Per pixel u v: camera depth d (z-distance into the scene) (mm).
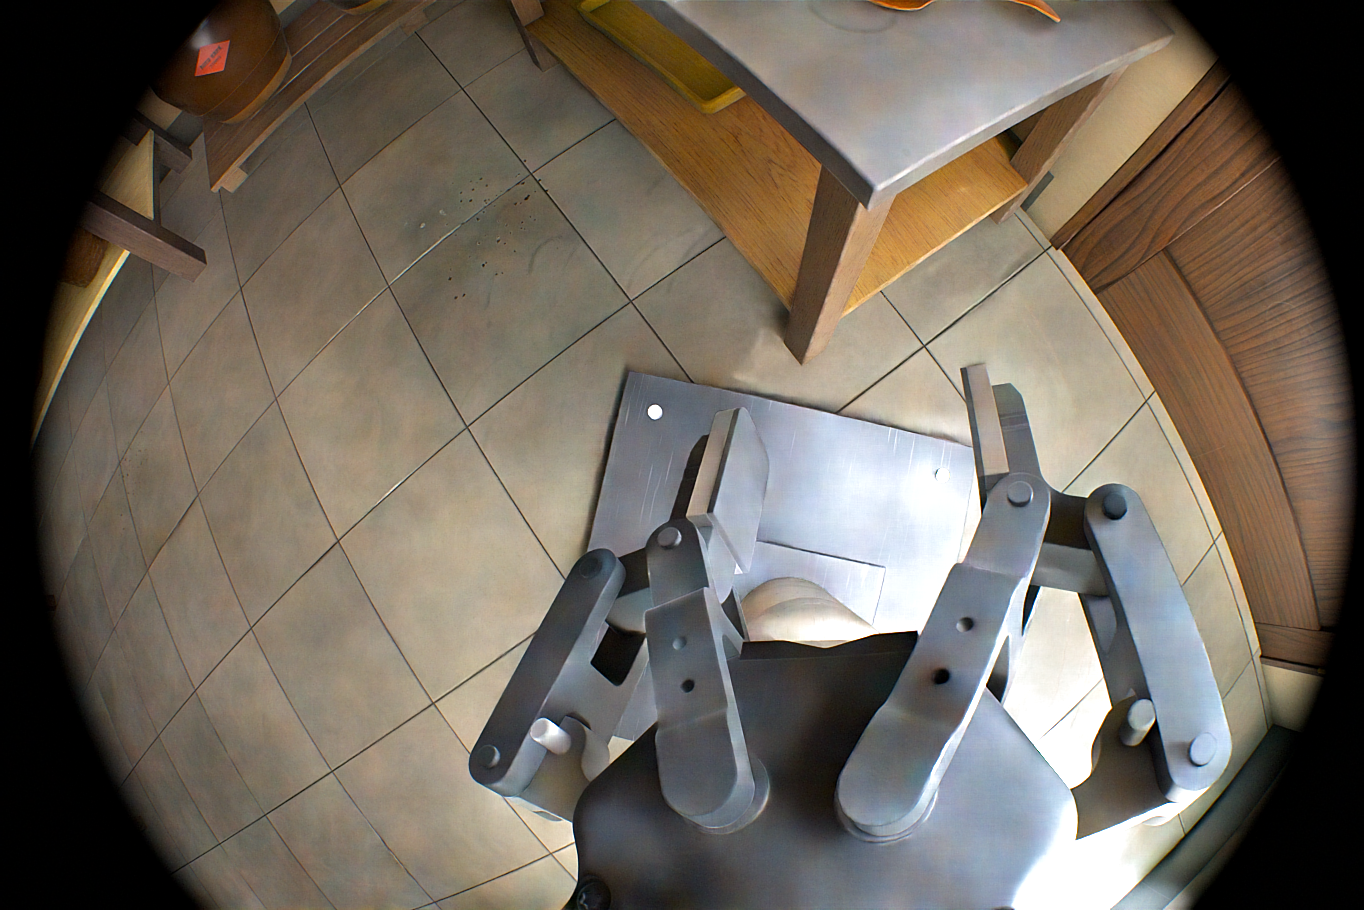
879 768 71
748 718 94
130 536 919
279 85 911
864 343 836
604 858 84
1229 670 727
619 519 824
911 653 84
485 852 803
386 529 863
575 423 855
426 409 875
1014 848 60
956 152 336
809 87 331
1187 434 748
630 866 81
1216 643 737
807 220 714
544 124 911
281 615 865
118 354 975
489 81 933
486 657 833
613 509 826
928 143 321
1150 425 788
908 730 73
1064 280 821
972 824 66
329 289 914
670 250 870
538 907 787
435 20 972
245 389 913
